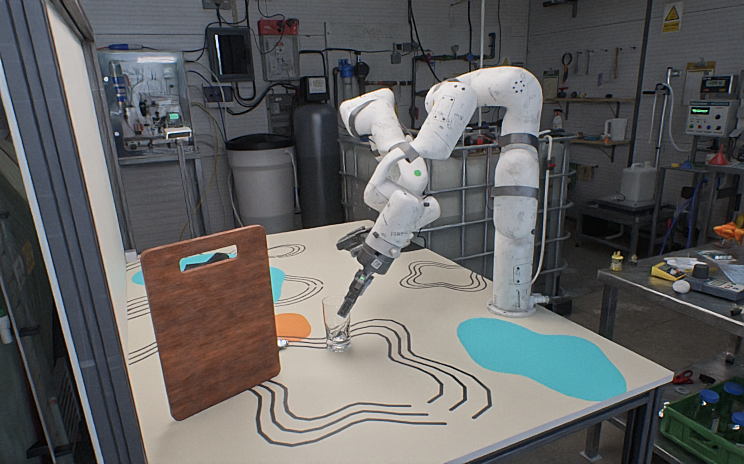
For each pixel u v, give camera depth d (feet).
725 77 11.557
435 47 16.562
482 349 3.715
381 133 4.706
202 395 3.093
